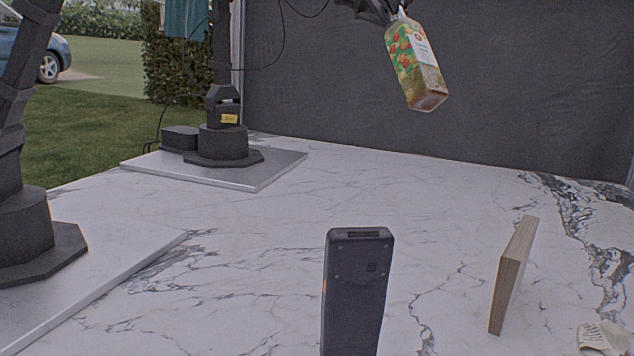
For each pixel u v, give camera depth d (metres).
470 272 0.692
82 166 3.852
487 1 1.253
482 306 0.601
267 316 0.543
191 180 1.001
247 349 0.483
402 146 1.436
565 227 0.910
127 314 0.524
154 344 0.478
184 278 0.611
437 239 0.803
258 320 0.534
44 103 6.584
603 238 0.868
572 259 0.765
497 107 1.312
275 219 0.834
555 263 0.745
